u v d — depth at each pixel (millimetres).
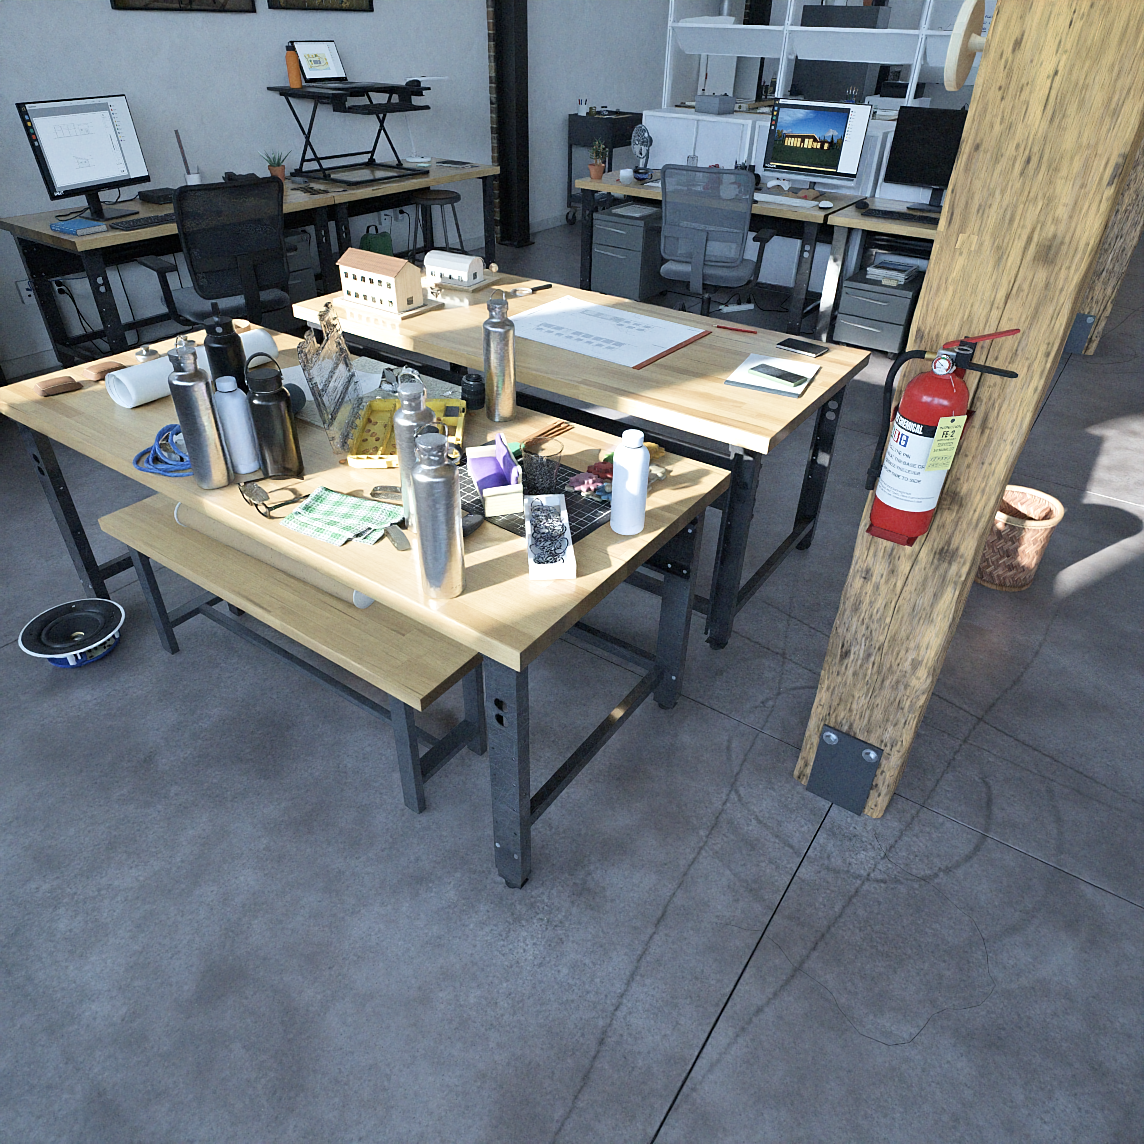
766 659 2481
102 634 2354
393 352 4642
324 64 4907
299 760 2104
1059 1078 1508
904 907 1793
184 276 4777
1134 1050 1553
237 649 2462
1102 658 2522
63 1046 1514
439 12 5636
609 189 5084
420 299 2827
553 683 2369
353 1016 1572
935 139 4443
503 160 6575
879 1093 1480
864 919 1767
